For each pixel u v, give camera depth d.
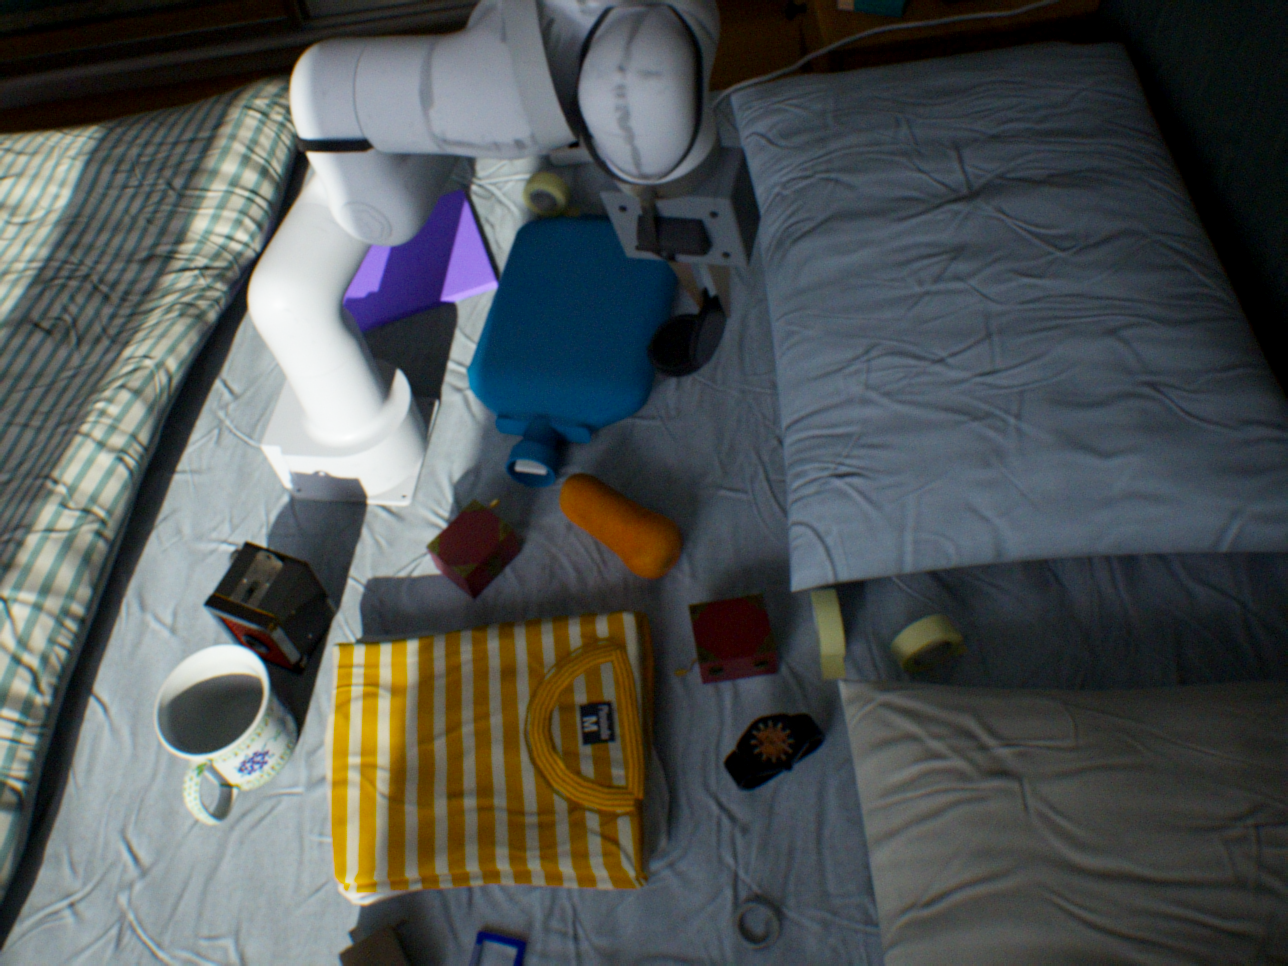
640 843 0.915
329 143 0.826
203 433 1.302
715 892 0.919
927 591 1.046
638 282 1.271
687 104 0.730
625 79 0.720
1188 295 1.067
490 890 0.947
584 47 0.762
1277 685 0.868
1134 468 0.977
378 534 1.180
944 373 1.043
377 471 1.180
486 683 1.016
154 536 1.222
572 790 0.945
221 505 1.234
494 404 1.211
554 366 1.211
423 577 1.139
